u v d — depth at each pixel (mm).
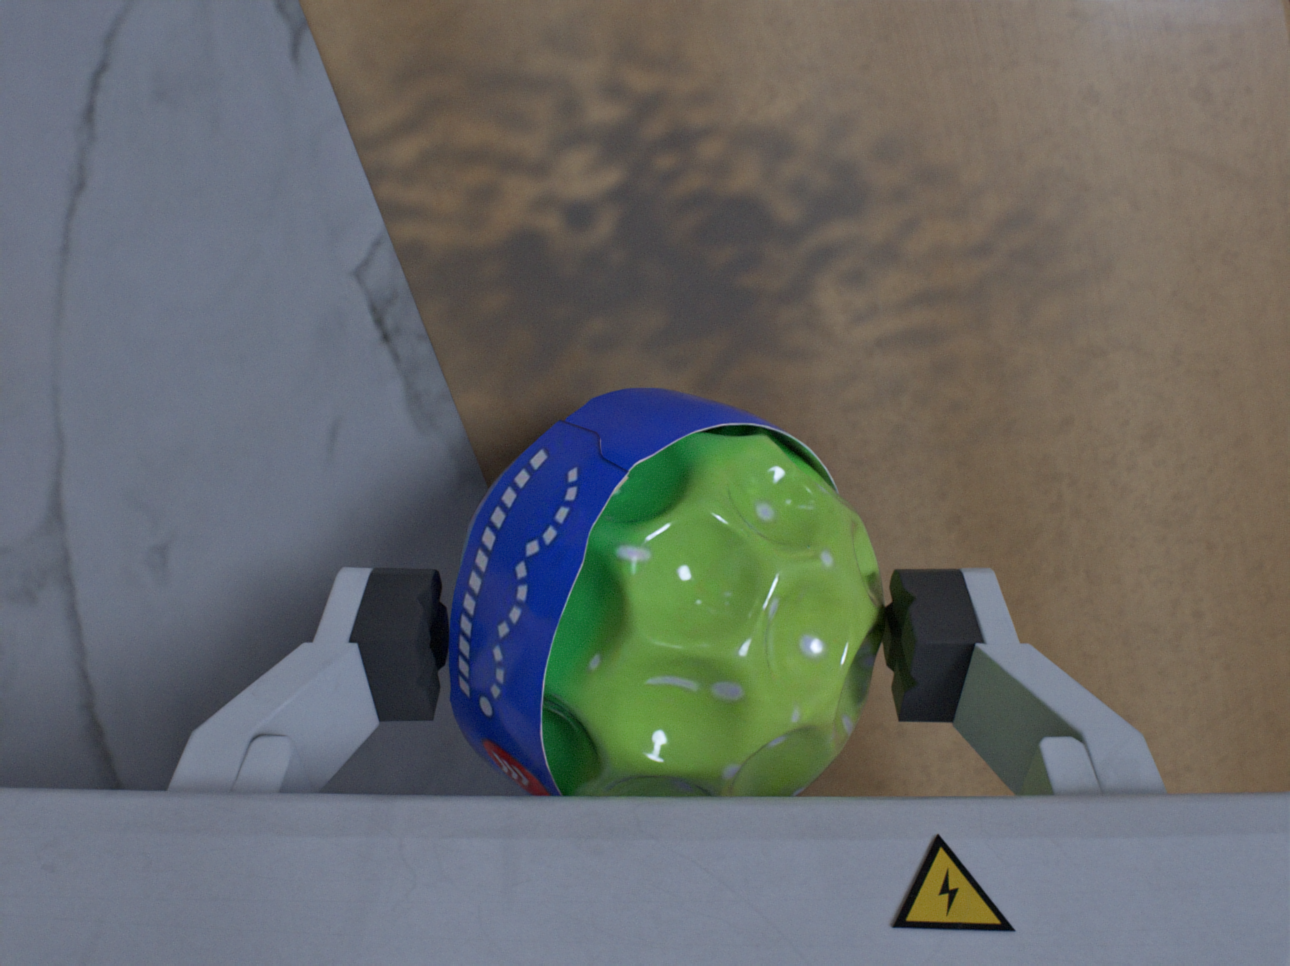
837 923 102
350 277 182
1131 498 203
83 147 173
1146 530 205
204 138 174
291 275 181
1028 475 201
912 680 150
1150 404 198
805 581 142
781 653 143
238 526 194
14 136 172
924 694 150
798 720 140
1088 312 192
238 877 106
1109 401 197
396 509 194
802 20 175
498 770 158
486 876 106
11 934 100
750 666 135
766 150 180
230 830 110
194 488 191
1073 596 209
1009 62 179
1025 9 176
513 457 194
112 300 181
